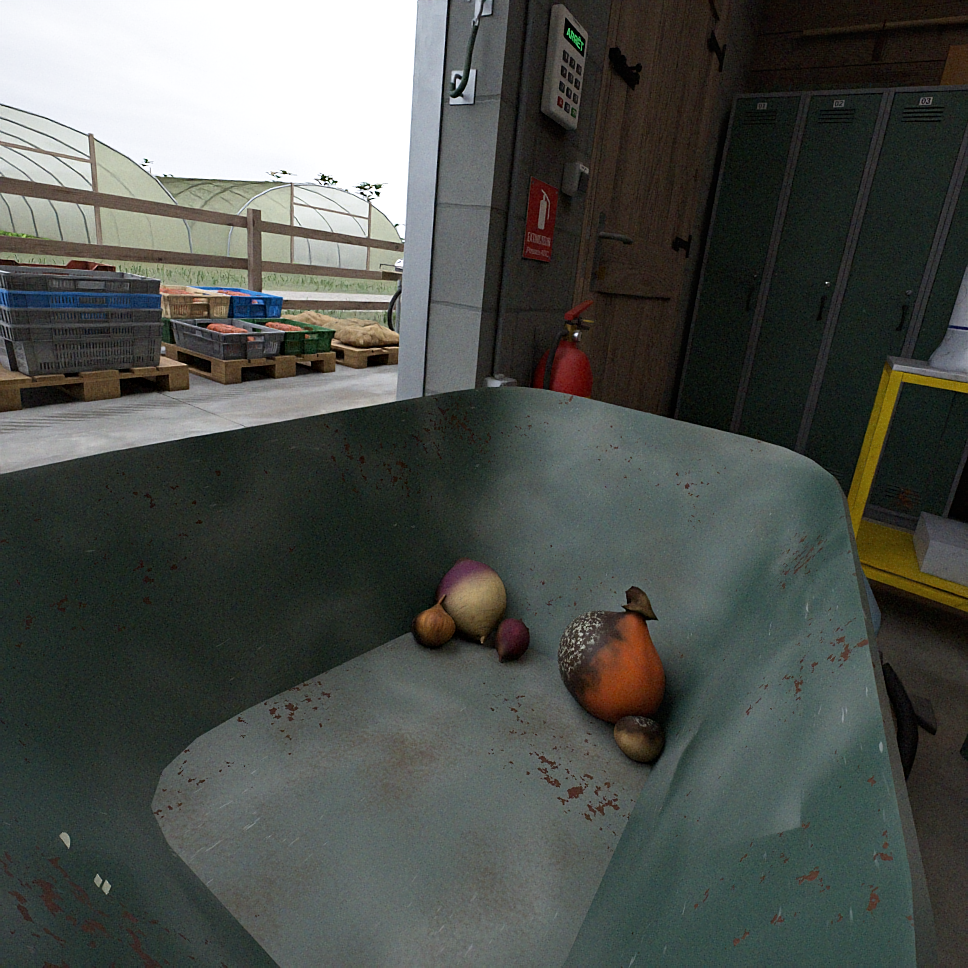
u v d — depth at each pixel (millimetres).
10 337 2272
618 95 1375
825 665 379
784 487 790
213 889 351
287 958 322
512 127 1006
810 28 2540
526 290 1186
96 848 286
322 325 4584
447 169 1034
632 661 615
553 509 900
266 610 562
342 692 578
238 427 2434
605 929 358
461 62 981
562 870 428
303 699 552
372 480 723
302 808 426
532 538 879
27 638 388
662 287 2119
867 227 2158
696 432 912
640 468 901
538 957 358
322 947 333
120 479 484
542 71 1053
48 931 191
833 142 2168
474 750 539
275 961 319
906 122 2044
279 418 2632
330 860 389
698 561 784
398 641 708
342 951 333
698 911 291
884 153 2093
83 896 231
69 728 377
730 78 2356
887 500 2280
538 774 527
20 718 351
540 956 359
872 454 1382
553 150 1156
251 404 2797
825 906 224
